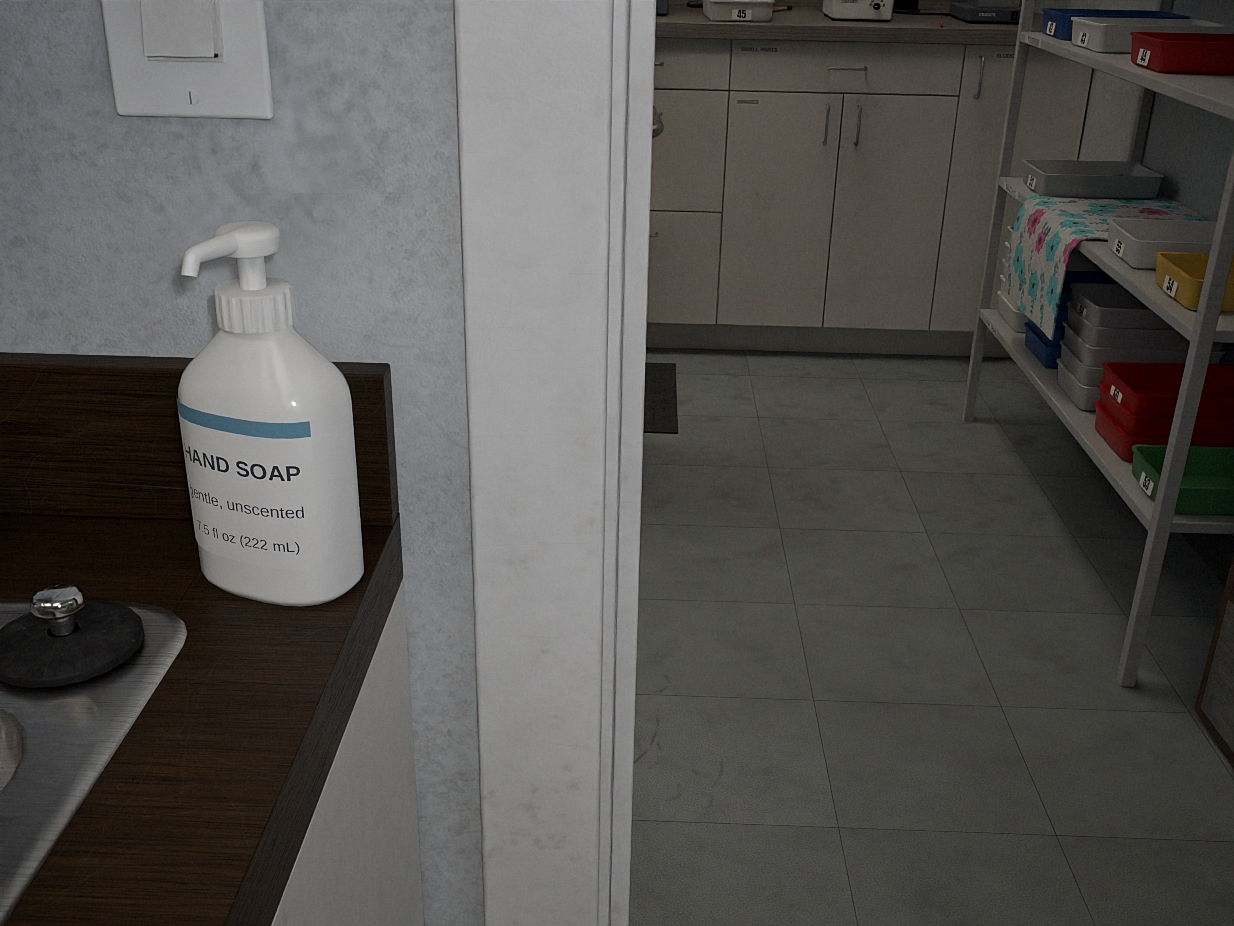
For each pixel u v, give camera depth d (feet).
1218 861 5.542
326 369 1.683
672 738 6.286
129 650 1.617
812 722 6.431
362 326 1.919
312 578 1.738
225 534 1.737
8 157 1.829
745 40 10.413
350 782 1.744
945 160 10.769
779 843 5.595
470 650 2.158
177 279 1.898
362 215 1.848
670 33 10.340
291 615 1.741
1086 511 8.761
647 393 10.674
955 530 8.455
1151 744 6.314
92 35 1.753
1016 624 7.354
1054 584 7.800
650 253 11.191
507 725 2.157
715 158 10.824
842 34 10.301
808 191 10.916
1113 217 8.144
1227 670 6.176
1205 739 6.361
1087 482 9.208
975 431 10.071
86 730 1.484
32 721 1.499
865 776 6.039
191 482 1.744
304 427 1.644
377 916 1.960
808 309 11.360
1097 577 7.893
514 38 1.687
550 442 1.933
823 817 5.761
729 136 10.742
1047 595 7.673
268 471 1.667
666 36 10.351
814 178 10.868
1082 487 9.126
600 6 1.667
